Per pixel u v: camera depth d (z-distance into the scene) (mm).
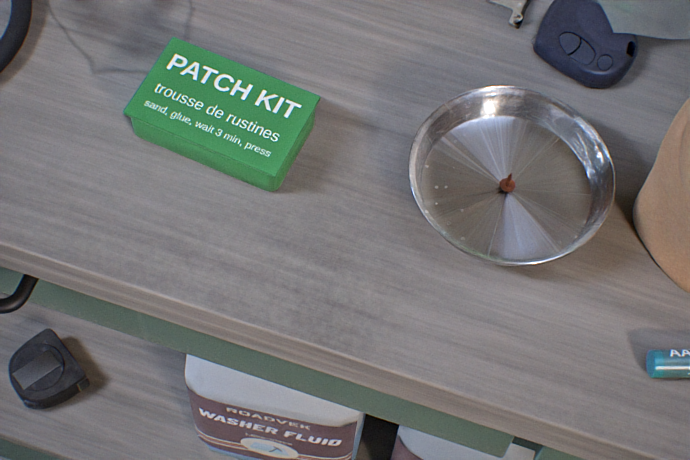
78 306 777
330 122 678
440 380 610
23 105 674
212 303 623
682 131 558
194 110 648
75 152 661
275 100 653
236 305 623
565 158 661
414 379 611
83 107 675
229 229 644
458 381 610
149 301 637
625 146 680
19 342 1299
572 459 726
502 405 606
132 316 760
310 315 623
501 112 670
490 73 699
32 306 1319
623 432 601
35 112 672
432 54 704
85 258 632
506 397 607
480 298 632
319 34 706
